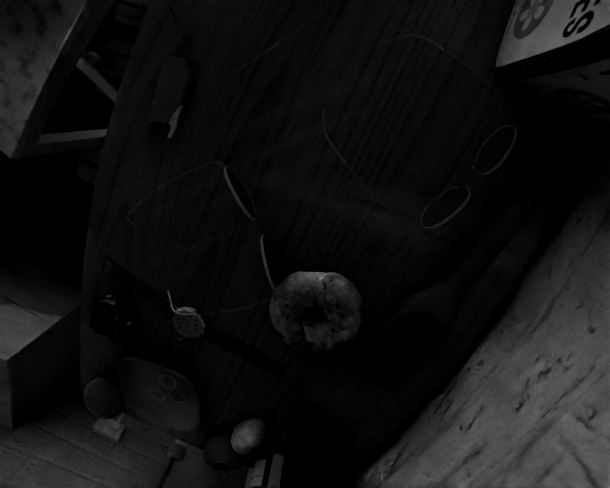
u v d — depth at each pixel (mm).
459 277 280
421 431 354
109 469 941
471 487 239
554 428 194
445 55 231
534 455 198
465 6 214
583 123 239
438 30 224
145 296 320
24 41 335
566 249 261
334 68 241
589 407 177
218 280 312
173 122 252
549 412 206
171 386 359
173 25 230
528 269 306
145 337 344
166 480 747
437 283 290
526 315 282
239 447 338
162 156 272
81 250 1229
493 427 254
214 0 222
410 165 266
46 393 1029
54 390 1076
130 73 245
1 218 999
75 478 863
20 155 409
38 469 836
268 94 251
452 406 326
